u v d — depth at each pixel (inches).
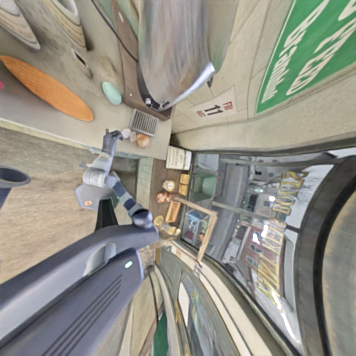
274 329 29.54
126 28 15.50
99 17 15.91
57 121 13.32
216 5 8.77
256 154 30.93
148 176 44.78
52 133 13.19
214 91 21.59
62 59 13.74
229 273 36.22
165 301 64.79
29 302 9.23
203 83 12.50
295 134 22.53
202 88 21.30
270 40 16.05
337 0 15.20
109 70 16.15
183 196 58.23
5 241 32.11
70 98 13.70
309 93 22.69
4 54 12.23
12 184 13.05
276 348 28.82
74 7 12.89
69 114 13.64
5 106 12.10
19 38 12.55
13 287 9.29
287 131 23.29
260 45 16.20
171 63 10.89
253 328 29.43
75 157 34.20
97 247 10.77
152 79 13.36
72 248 10.58
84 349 6.47
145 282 72.90
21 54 12.59
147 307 64.01
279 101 23.12
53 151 31.66
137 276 8.18
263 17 14.83
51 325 6.10
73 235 38.47
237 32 15.26
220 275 36.32
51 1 12.28
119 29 14.97
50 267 9.64
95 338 6.66
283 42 16.33
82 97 14.38
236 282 34.13
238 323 31.84
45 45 13.28
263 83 19.68
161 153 28.89
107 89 14.62
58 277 9.61
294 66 18.50
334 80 21.63
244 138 31.05
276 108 24.82
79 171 35.45
